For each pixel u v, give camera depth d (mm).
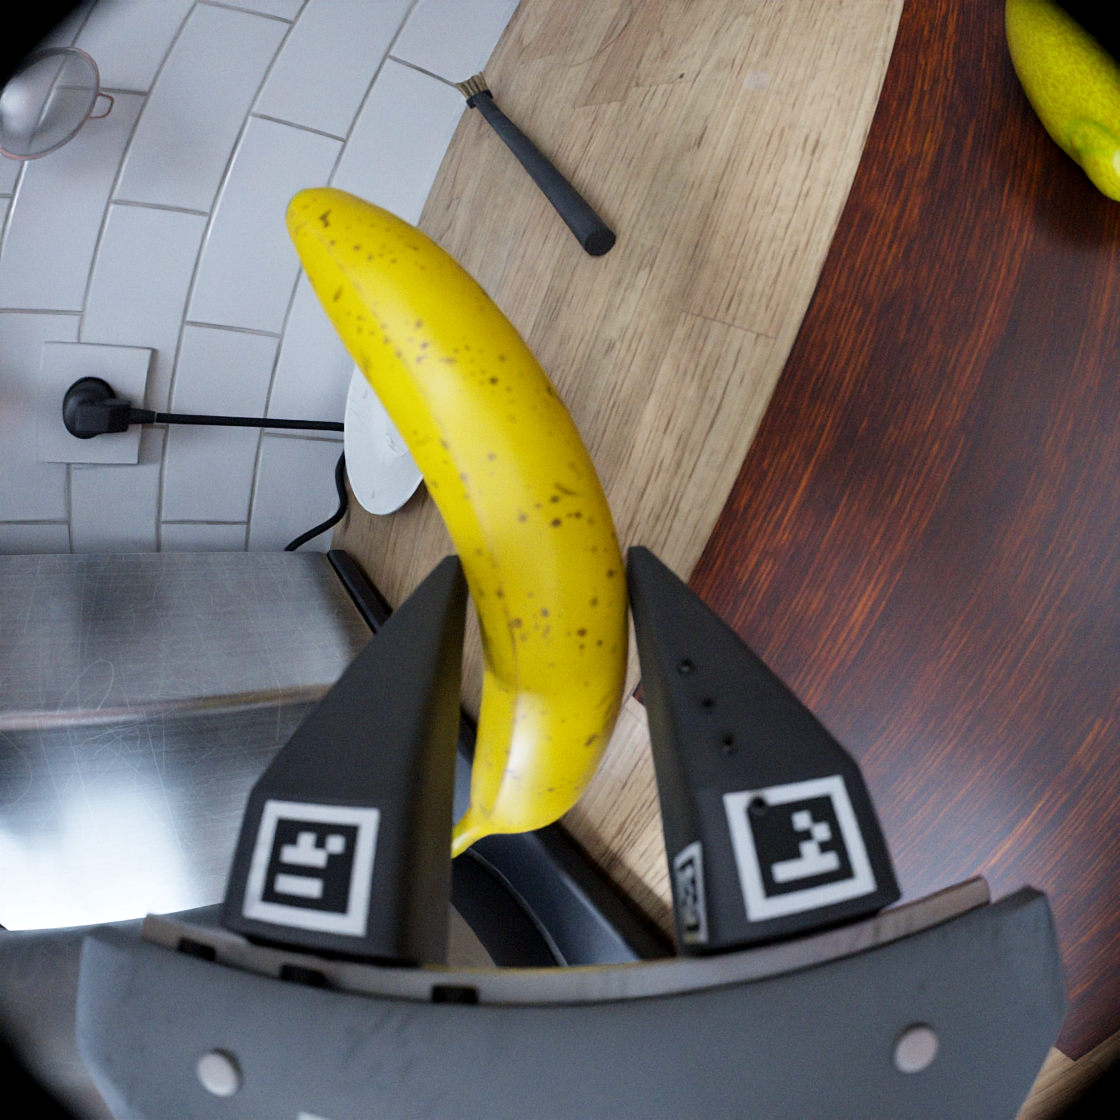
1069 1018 70
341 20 209
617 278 207
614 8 196
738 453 173
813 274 148
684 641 94
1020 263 98
